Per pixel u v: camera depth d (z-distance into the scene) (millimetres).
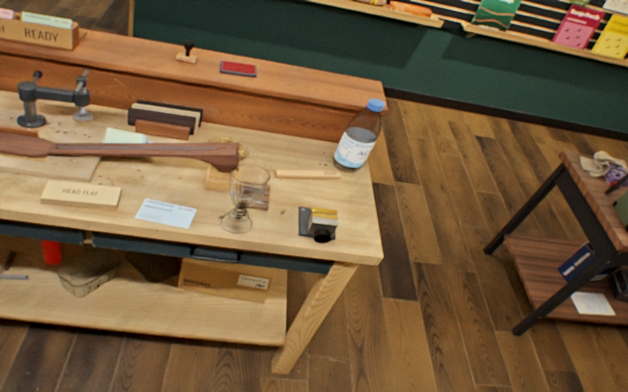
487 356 2164
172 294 1816
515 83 3679
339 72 3601
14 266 1756
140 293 1789
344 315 2171
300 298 2190
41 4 3717
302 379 1901
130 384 1742
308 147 1600
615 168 2100
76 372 1730
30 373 1690
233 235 1250
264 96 1510
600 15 3249
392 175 3022
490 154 3455
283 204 1375
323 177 1488
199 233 1230
